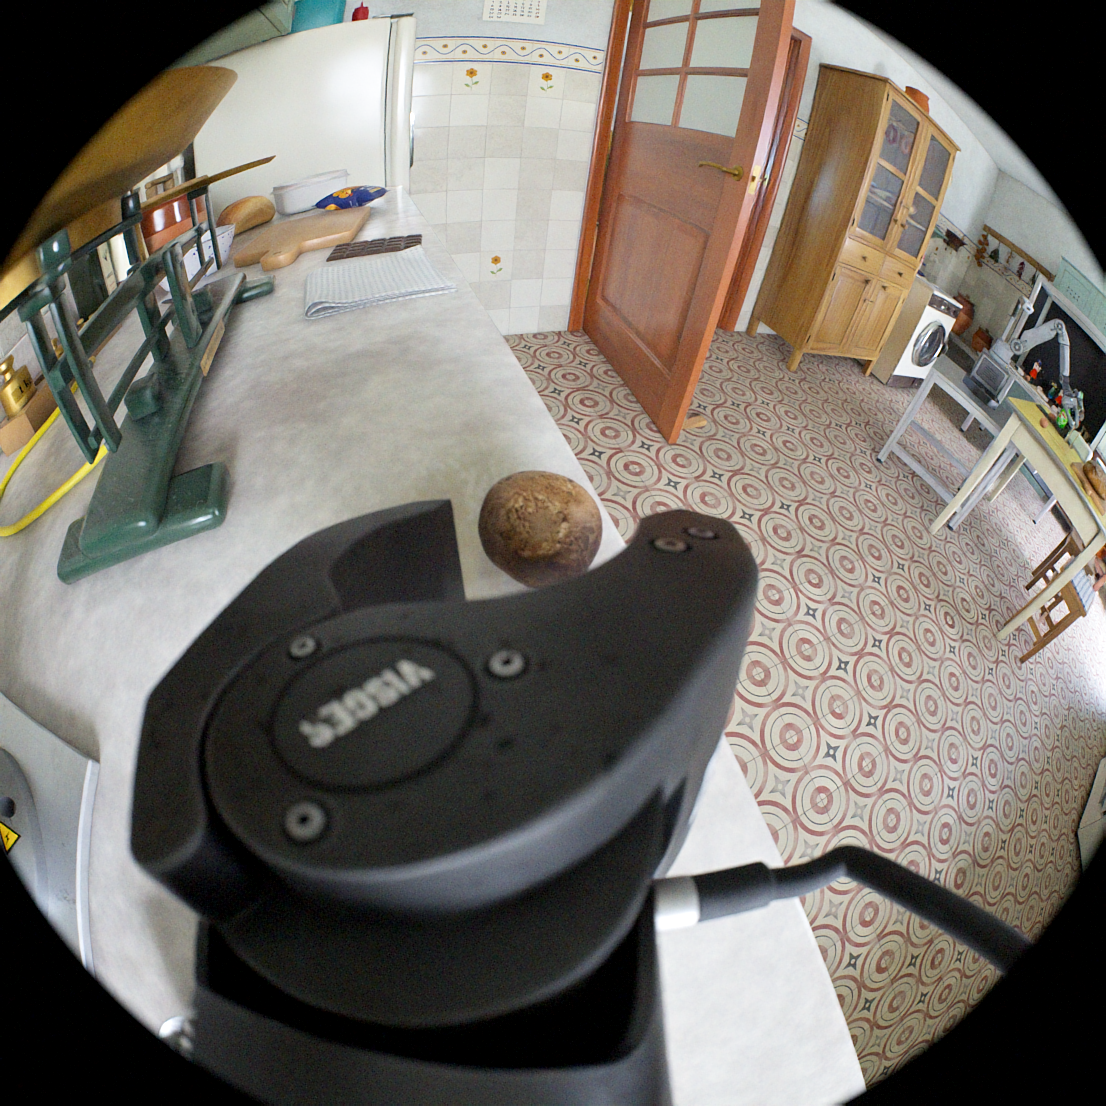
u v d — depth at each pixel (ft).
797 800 3.020
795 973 0.319
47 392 0.763
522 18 2.566
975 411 4.197
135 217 0.319
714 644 0.175
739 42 1.868
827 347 7.093
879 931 2.181
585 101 3.889
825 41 2.598
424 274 1.243
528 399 0.881
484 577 0.624
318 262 1.426
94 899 0.230
